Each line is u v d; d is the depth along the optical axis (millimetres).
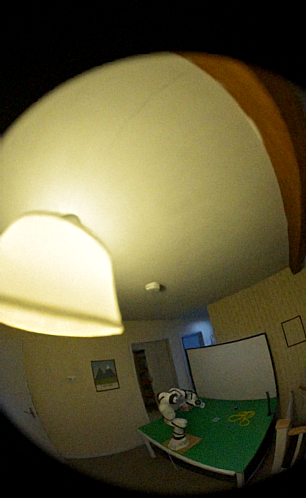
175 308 1821
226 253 759
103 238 459
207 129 191
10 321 153
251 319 1561
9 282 68
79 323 367
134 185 311
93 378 1190
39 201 218
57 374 869
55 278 127
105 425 794
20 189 140
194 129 190
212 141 223
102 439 571
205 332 3306
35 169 130
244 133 192
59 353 1053
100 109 88
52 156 134
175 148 236
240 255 816
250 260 918
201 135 207
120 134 169
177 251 649
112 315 219
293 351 1036
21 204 180
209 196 395
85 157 188
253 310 1571
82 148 162
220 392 1449
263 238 680
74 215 324
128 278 788
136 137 188
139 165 261
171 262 729
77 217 335
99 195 303
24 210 204
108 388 1235
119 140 183
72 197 270
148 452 617
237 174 322
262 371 1181
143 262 671
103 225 405
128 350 1796
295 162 164
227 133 199
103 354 1496
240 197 410
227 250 731
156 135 195
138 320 2203
